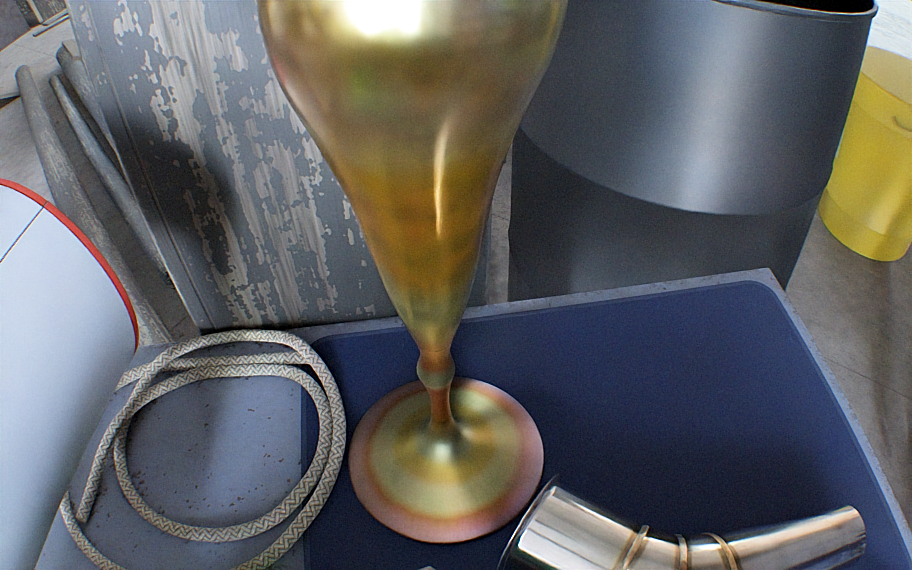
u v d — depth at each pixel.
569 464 0.342
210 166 0.313
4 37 3.485
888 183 1.369
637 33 0.644
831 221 1.616
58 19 3.747
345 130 0.161
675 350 0.401
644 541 0.254
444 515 0.311
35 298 0.173
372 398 0.377
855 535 0.256
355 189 0.190
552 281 0.993
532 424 0.358
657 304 0.431
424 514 0.312
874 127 1.325
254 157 0.315
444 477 0.319
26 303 0.169
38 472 0.163
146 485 0.328
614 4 0.639
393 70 0.141
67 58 2.605
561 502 0.269
